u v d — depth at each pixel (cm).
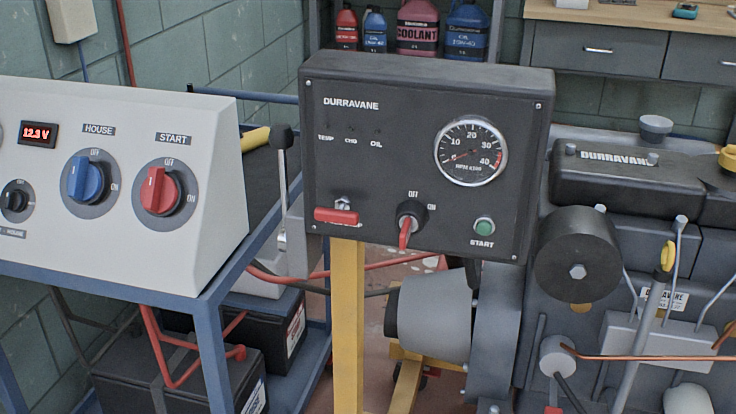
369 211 72.2
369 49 274.3
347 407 97.4
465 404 166.8
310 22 267.5
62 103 92.4
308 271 81.2
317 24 268.0
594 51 223.4
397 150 67.3
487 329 101.3
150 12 159.0
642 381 100.8
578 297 86.5
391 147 67.3
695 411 93.0
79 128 91.4
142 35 157.1
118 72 149.7
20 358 129.3
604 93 291.9
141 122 89.2
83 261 90.7
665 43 218.7
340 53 70.6
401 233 65.7
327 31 306.6
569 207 88.1
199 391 125.3
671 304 89.2
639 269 93.4
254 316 148.4
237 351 130.9
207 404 124.4
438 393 170.2
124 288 91.1
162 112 88.6
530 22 227.9
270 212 109.7
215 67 198.3
